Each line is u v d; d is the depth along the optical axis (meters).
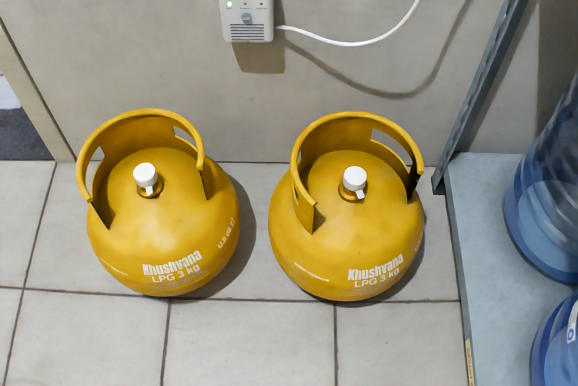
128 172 0.802
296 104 0.916
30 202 1.016
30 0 0.699
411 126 0.964
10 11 0.714
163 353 0.868
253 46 0.795
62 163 1.068
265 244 0.979
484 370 0.761
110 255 0.767
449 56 0.803
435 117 0.939
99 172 0.783
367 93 0.887
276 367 0.860
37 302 0.906
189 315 0.905
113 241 0.757
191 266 0.780
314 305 0.919
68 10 0.721
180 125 0.768
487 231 0.887
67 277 0.934
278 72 0.846
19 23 0.737
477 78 0.783
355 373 0.857
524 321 0.802
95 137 0.736
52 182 1.043
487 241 0.877
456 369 0.859
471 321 0.803
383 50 0.798
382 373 0.857
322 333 0.893
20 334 0.873
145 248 0.750
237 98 0.903
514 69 0.820
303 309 0.915
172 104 0.917
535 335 0.789
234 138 1.005
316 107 0.922
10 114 1.138
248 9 0.687
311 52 0.805
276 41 0.786
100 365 0.852
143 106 0.921
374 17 0.740
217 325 0.897
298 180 0.698
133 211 0.764
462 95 0.883
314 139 0.782
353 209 0.767
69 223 0.994
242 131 0.986
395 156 0.798
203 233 0.774
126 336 0.881
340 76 0.852
